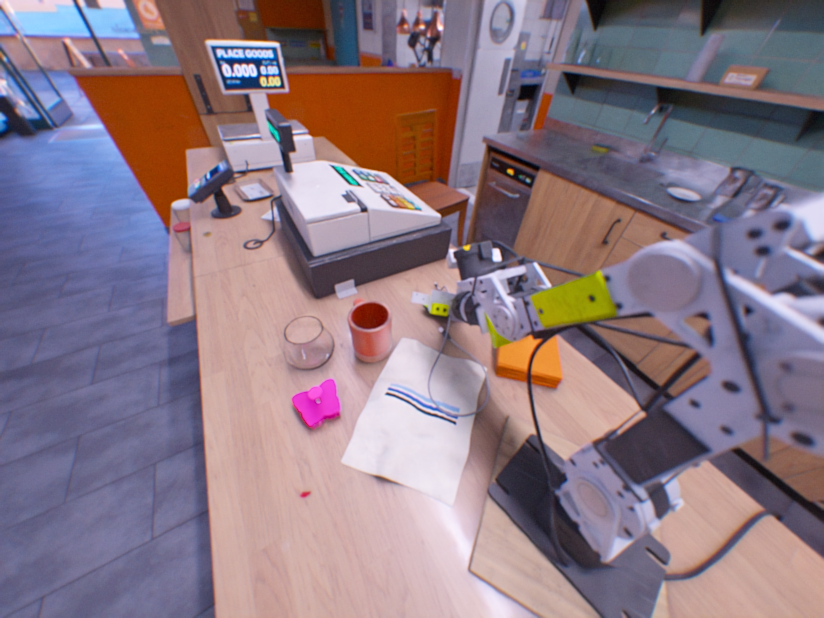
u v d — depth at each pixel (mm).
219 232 938
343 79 2493
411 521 413
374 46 3964
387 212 710
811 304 148
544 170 1730
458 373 578
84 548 1053
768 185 1282
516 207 2058
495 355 631
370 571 373
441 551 390
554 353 593
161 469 1245
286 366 588
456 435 493
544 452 361
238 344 622
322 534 398
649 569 369
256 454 467
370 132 2876
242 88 1122
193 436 1348
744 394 177
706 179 1556
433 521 414
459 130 3118
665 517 429
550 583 363
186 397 1483
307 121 2551
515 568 371
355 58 4427
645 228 1376
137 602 963
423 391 558
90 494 1170
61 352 1643
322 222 641
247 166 1269
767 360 157
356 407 531
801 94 1195
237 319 673
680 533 416
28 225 2567
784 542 414
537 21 4740
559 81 2045
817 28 1151
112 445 1305
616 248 1517
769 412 162
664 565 390
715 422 194
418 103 2936
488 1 2446
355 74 2514
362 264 734
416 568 377
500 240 2299
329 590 359
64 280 2074
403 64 4152
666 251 185
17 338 1698
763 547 409
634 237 1428
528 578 365
